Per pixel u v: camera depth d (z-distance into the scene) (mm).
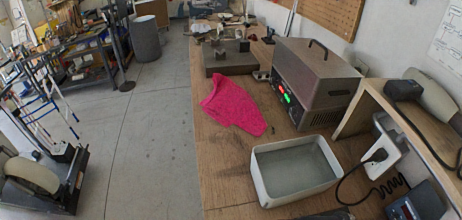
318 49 515
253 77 751
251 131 527
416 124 238
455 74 205
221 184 409
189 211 1145
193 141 1616
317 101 437
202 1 2839
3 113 1809
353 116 424
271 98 649
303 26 861
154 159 1456
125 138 1608
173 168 1403
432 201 223
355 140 500
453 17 175
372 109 426
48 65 2171
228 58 767
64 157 1081
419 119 249
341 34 580
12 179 576
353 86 425
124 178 1294
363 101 387
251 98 615
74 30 1853
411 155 353
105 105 1971
